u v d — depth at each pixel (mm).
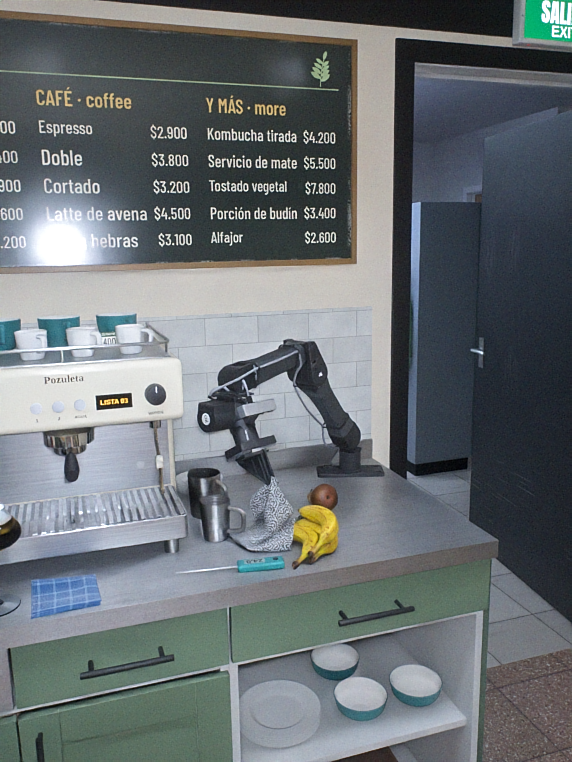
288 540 1415
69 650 1208
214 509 1437
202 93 1684
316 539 1386
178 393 1344
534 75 2009
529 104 5199
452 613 1467
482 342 3271
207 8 1652
